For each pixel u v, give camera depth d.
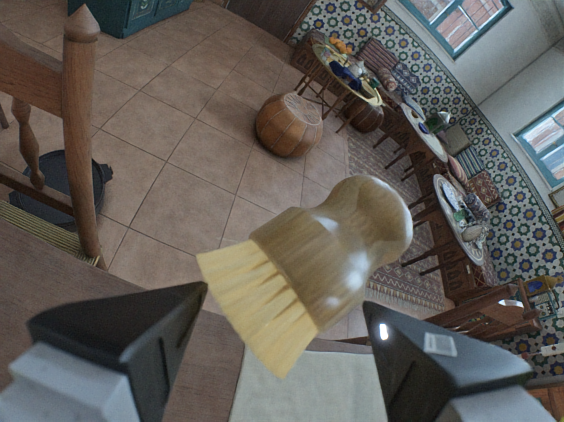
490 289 1.774
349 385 0.305
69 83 0.174
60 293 0.185
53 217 0.669
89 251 0.413
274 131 1.475
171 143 1.233
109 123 1.068
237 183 1.351
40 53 0.162
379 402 0.313
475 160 2.786
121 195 0.953
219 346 0.251
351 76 1.696
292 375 0.275
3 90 0.171
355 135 2.524
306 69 2.634
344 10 2.520
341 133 2.369
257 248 0.089
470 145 3.053
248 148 1.537
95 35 0.157
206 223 1.129
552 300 1.430
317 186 1.724
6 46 0.140
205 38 1.974
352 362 0.329
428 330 0.064
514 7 1.940
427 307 1.767
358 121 2.511
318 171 1.821
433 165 2.812
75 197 0.292
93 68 0.184
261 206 1.363
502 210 2.319
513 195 2.245
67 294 0.189
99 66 1.182
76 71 0.168
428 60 2.801
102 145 0.997
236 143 1.501
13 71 0.159
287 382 0.266
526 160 2.204
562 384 1.018
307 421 0.248
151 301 0.062
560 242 1.618
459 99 3.126
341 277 0.079
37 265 0.182
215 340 0.252
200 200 1.171
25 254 0.178
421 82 3.074
